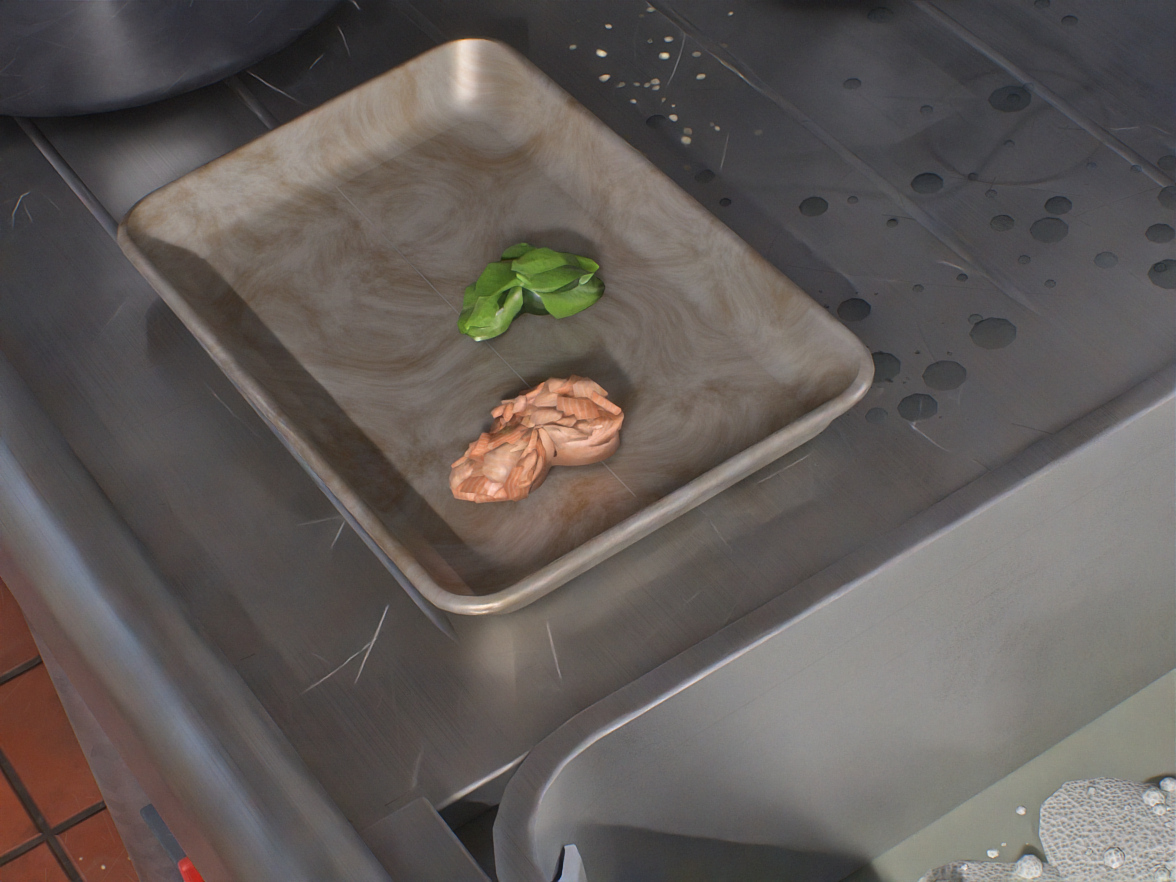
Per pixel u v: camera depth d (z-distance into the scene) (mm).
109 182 1043
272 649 863
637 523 843
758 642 823
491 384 930
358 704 841
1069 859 910
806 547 858
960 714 903
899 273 940
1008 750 931
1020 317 916
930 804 923
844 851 911
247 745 798
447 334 951
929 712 892
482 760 819
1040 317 914
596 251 970
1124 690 950
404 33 1080
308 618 869
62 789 2008
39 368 974
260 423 936
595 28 1064
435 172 1014
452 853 783
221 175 1002
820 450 887
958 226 952
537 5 1080
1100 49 1009
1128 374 889
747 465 855
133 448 937
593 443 886
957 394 895
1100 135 973
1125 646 934
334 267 985
